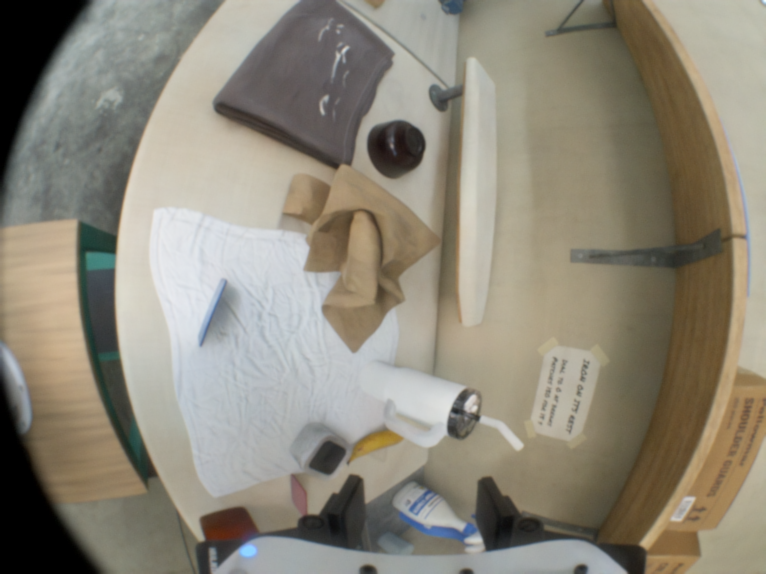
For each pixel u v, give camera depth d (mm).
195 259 203
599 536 303
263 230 276
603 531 299
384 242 333
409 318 532
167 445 143
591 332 429
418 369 565
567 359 451
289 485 286
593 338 426
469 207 438
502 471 508
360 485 93
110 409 97
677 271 324
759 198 203
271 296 293
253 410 261
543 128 488
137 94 296
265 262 283
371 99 366
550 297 481
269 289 290
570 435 428
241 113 204
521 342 512
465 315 464
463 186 439
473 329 580
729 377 131
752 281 226
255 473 242
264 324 284
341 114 321
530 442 478
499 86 550
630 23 237
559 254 473
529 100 504
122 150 334
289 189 296
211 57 150
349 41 289
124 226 121
